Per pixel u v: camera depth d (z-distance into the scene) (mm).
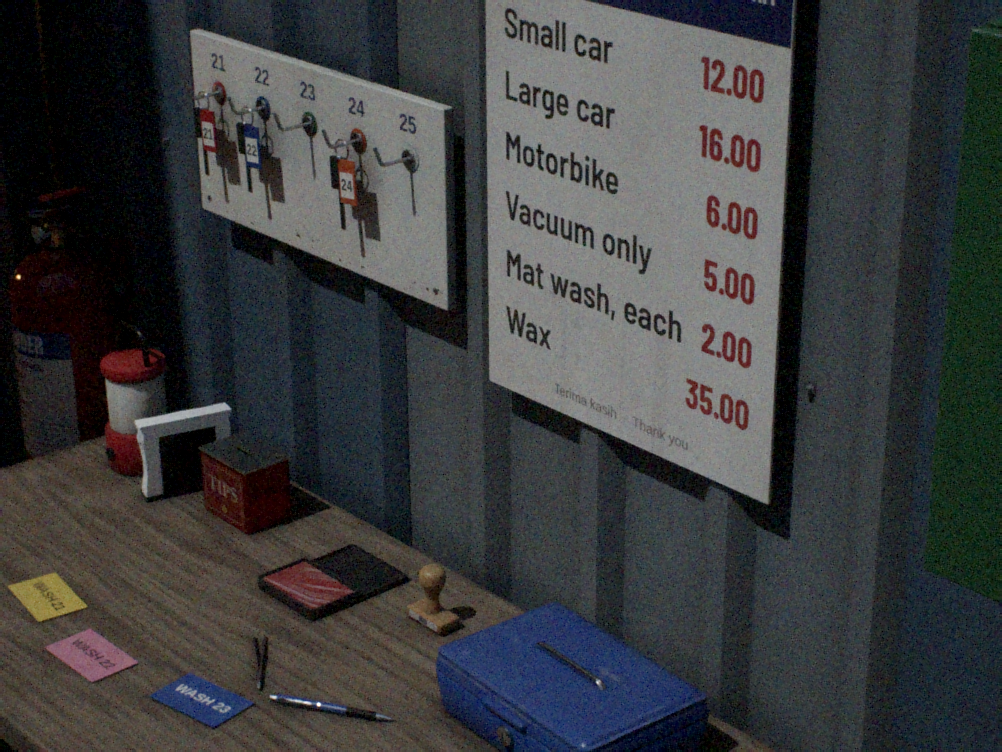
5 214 2873
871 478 1870
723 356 1964
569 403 2166
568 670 2043
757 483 1977
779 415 1974
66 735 2085
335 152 2306
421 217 2260
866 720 1967
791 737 2090
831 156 1832
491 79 2116
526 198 2126
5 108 2809
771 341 1909
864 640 1936
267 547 2464
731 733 2082
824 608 2000
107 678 2188
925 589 1888
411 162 2238
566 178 2069
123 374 2589
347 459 2590
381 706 2133
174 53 2639
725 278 1933
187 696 2149
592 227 2059
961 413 1570
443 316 2350
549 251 2121
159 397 2630
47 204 2900
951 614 1872
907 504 1872
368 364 2450
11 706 2137
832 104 1814
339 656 2227
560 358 2156
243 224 2549
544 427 2262
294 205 2449
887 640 1931
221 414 2581
